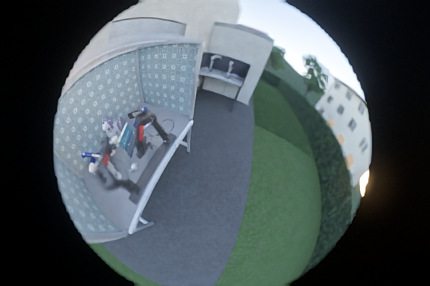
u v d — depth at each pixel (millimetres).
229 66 2094
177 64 713
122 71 579
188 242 916
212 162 1802
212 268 638
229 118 2699
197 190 1450
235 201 1448
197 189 1460
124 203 482
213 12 911
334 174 1395
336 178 1256
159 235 871
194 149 1883
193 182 1514
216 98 3263
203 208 1298
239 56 2243
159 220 1023
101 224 178
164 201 1222
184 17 643
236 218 1271
